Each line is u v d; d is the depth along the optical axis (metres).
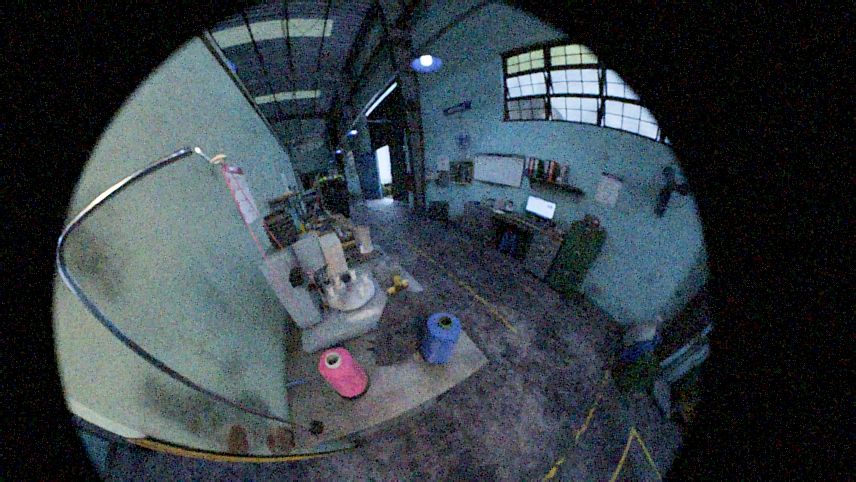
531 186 1.636
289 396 0.460
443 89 1.608
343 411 0.421
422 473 0.715
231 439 0.177
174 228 0.161
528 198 1.804
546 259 1.580
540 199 1.536
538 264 1.732
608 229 0.808
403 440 0.896
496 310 1.585
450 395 1.075
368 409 0.421
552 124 0.718
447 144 2.634
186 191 0.179
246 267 0.474
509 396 0.954
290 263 0.421
